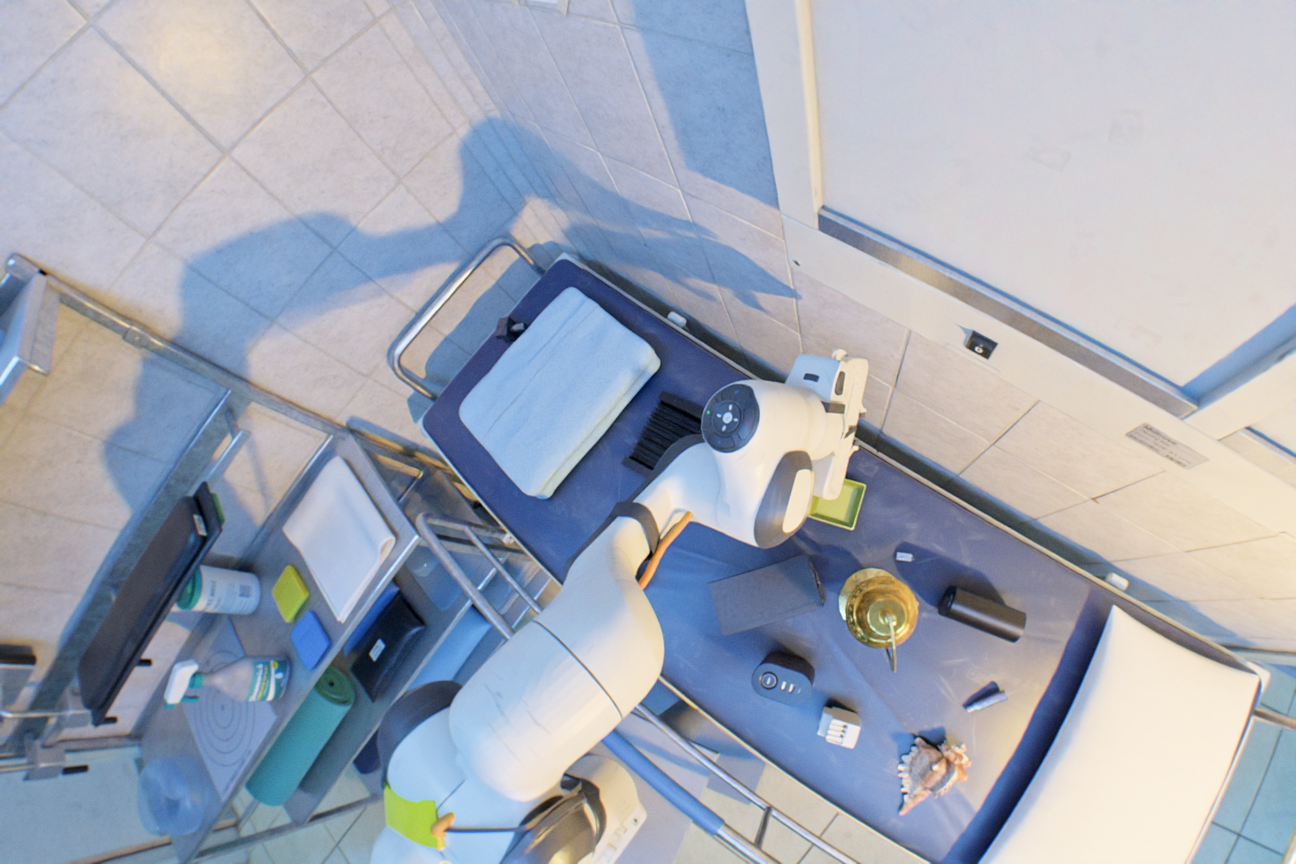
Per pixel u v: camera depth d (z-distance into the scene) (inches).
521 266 53.84
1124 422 15.67
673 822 25.42
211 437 29.41
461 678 52.27
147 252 22.10
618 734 22.73
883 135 13.81
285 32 24.67
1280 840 31.19
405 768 10.72
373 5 28.79
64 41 13.80
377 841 9.90
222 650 30.75
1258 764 37.07
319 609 32.88
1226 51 6.45
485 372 45.37
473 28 30.71
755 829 45.30
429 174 39.65
